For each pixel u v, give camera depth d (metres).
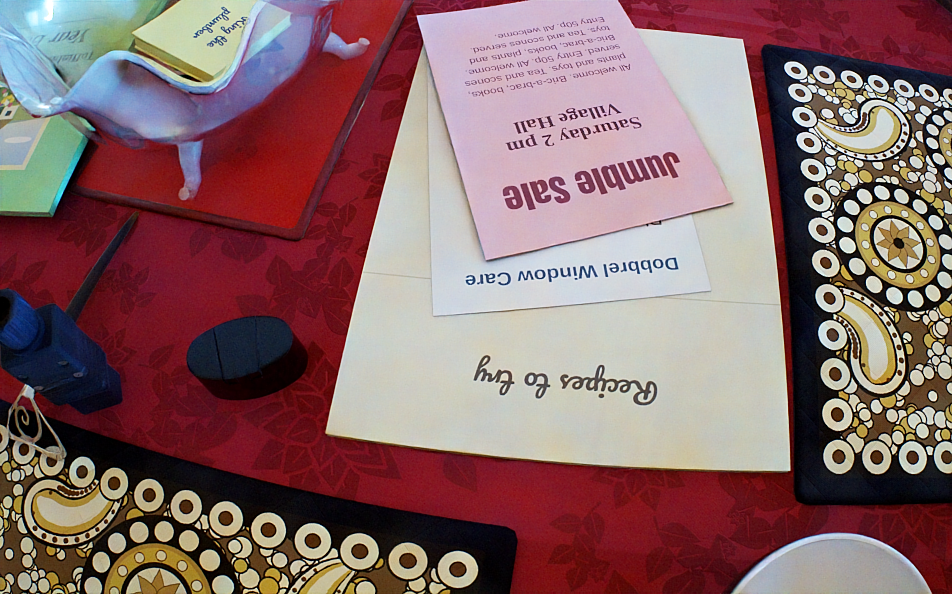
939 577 0.268
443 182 0.410
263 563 0.287
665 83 0.452
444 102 0.442
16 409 0.312
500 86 0.452
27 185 0.402
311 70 0.472
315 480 0.315
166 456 0.316
